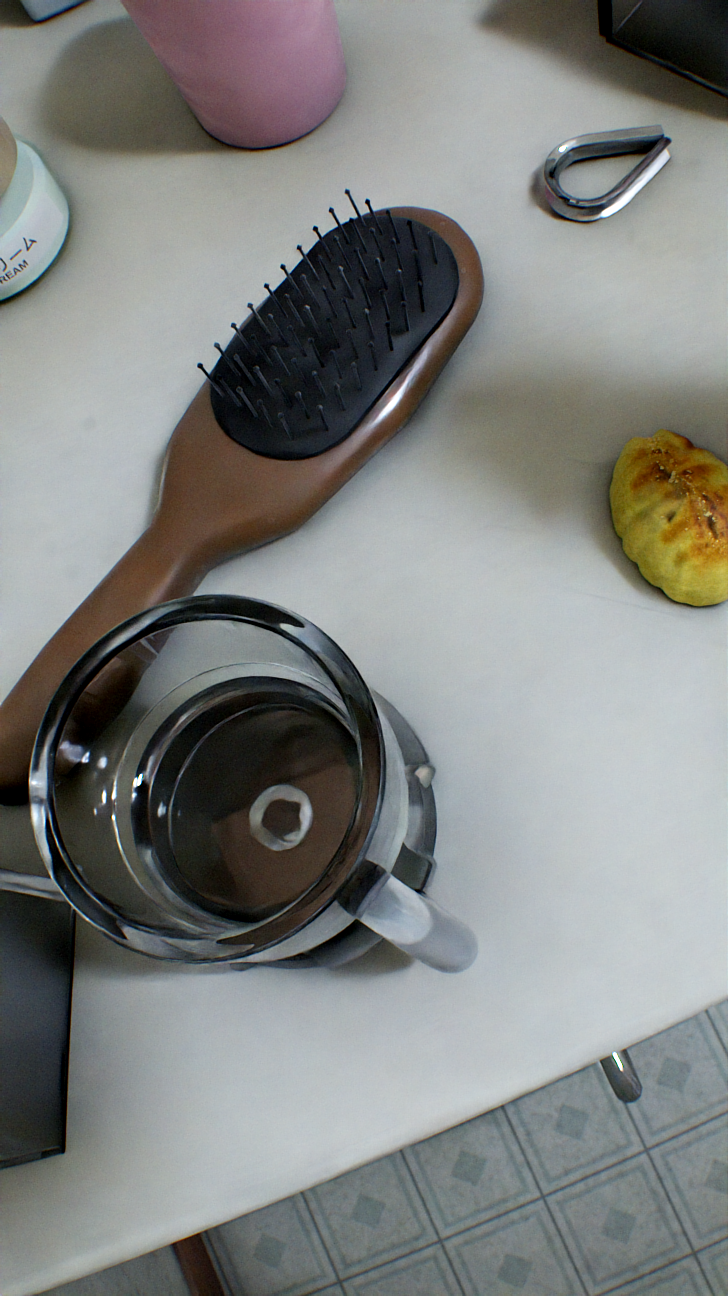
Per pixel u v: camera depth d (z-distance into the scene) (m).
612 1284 0.995
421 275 0.367
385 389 0.362
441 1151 1.053
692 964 0.321
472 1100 0.324
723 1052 1.029
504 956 0.332
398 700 0.357
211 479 0.367
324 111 0.411
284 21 0.359
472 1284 1.017
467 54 0.414
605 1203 1.015
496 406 0.375
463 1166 1.046
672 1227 0.998
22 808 0.371
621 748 0.340
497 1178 1.038
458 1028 0.329
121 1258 0.333
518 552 0.361
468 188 0.398
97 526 0.391
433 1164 1.052
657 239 0.380
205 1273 1.037
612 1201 1.014
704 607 0.346
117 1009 0.348
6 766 0.356
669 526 0.331
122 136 0.434
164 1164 0.334
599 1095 1.040
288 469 0.363
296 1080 0.333
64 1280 0.334
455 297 0.367
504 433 0.372
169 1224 0.330
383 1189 1.054
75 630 0.363
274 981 0.342
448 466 0.373
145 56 0.443
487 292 0.386
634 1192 1.012
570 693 0.347
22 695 0.361
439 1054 0.328
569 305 0.380
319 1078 0.332
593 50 0.405
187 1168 0.332
